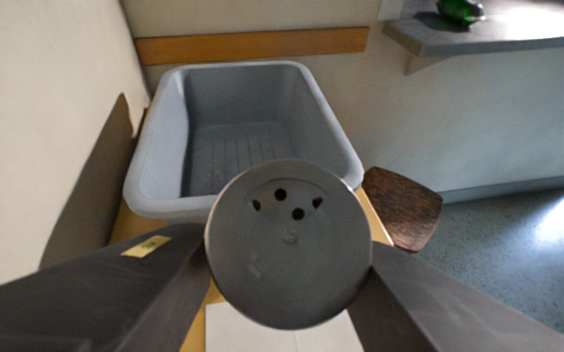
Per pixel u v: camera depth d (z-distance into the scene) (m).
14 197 0.273
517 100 1.064
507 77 0.982
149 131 0.417
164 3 0.663
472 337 0.052
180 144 0.526
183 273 0.071
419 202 0.879
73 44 0.413
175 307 0.067
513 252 1.257
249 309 0.075
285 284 0.078
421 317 0.057
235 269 0.079
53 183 0.332
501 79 0.984
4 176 0.265
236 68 0.596
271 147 0.591
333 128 0.424
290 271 0.079
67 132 0.372
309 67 0.834
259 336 0.330
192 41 0.715
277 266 0.079
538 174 1.438
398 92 0.948
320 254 0.081
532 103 1.088
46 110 0.335
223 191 0.086
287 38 0.750
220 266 0.079
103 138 0.475
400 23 0.746
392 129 1.059
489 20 0.765
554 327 1.036
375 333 0.073
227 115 0.650
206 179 0.521
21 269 0.273
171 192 0.432
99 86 0.481
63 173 0.354
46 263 0.307
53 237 0.322
